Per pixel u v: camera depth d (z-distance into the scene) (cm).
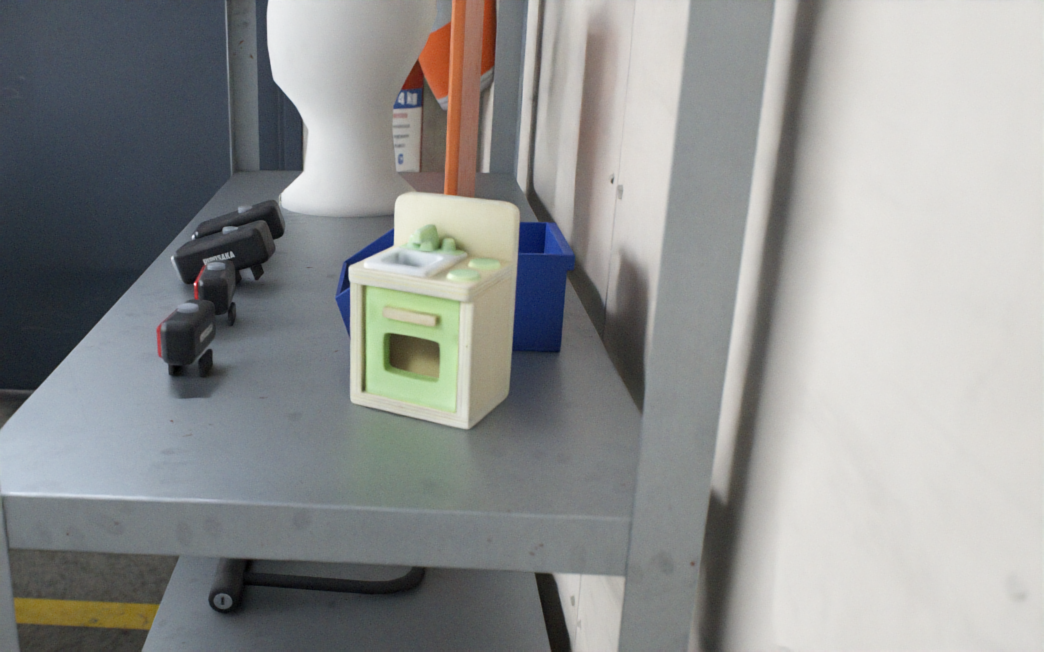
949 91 33.0
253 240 89.1
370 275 62.2
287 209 123.2
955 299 32.4
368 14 111.3
